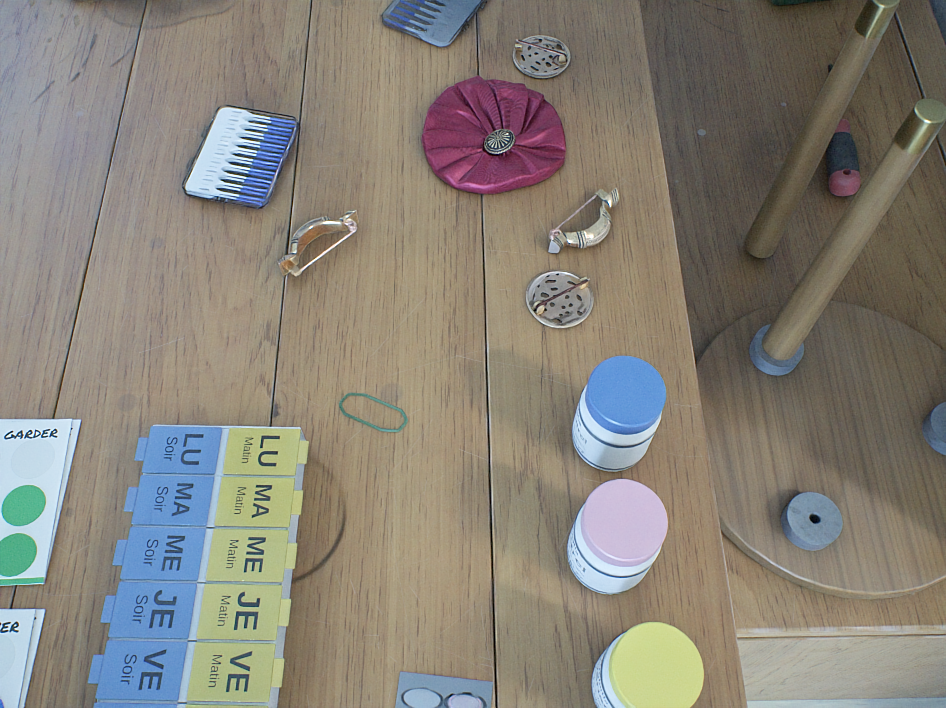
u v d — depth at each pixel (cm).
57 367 56.2
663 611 49.3
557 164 63.1
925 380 86.7
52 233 61.0
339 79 68.0
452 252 60.5
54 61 68.7
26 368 56.1
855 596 77.8
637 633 42.2
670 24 112.2
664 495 52.4
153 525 48.9
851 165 97.6
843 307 90.5
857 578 77.5
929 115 57.9
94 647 48.1
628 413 47.6
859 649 83.9
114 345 56.9
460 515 51.8
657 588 49.9
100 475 52.8
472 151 63.6
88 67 68.4
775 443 83.4
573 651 48.2
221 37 70.0
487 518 51.7
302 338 57.3
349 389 55.6
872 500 80.8
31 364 56.2
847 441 83.6
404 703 46.8
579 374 56.2
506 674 47.6
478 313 58.3
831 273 72.8
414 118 66.2
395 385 55.7
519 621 49.0
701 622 49.0
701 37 111.1
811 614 77.8
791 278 94.3
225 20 70.9
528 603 49.4
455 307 58.5
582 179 63.6
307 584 49.8
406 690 47.2
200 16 71.1
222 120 64.8
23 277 59.3
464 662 47.9
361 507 52.0
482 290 59.1
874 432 84.0
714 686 47.4
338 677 47.5
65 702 46.8
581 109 66.7
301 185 63.1
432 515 51.8
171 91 67.3
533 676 47.6
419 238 61.0
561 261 60.2
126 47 69.4
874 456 82.9
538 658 48.0
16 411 54.7
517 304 58.6
